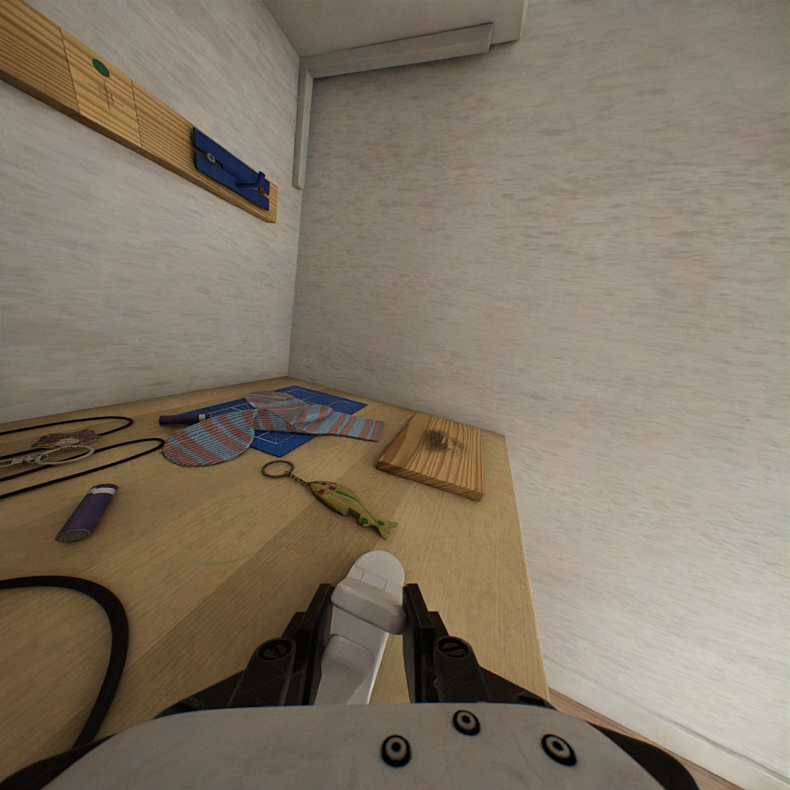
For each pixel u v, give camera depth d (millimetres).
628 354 346
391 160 364
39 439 232
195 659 110
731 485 359
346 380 538
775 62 229
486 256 364
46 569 133
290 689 67
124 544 153
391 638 130
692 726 543
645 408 362
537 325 373
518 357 399
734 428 334
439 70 311
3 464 197
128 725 91
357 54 315
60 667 102
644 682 546
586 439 407
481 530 214
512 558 191
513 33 272
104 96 209
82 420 271
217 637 119
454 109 319
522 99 295
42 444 222
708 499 376
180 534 165
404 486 255
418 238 388
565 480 444
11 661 101
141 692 99
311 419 346
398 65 314
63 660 103
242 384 478
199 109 275
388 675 116
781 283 275
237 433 280
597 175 295
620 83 265
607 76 266
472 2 253
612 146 283
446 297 405
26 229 214
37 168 206
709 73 244
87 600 124
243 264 390
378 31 292
